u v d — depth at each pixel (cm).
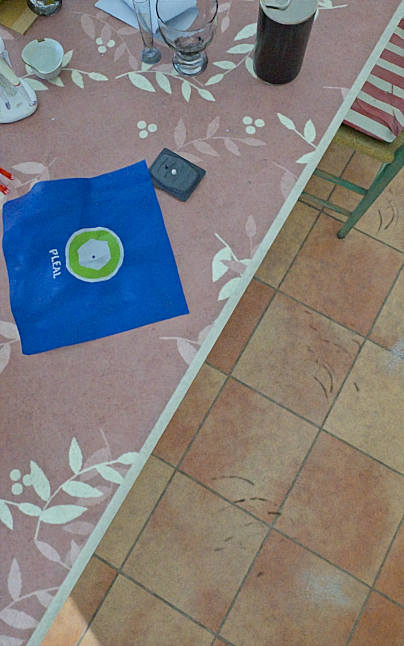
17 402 52.0
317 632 111.8
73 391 52.2
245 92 61.3
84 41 63.6
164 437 123.2
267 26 52.8
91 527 48.2
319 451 121.9
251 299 132.0
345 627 112.0
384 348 128.3
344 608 113.0
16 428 51.4
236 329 129.9
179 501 119.3
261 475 120.6
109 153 59.4
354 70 61.2
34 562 47.7
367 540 116.6
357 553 115.9
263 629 112.1
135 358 52.8
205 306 53.8
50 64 61.8
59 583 47.0
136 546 116.9
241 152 59.1
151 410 51.0
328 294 132.1
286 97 60.8
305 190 139.9
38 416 51.6
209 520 118.2
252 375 126.8
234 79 61.8
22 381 52.6
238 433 123.2
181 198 57.1
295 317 130.6
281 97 60.9
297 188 57.1
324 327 129.8
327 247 135.5
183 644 111.6
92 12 64.7
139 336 53.5
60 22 64.4
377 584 114.2
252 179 57.9
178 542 117.0
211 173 58.5
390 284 132.6
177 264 55.6
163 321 53.8
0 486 49.9
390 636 111.5
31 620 46.2
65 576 47.1
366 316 130.4
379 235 136.2
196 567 115.6
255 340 129.2
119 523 118.2
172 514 118.6
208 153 59.2
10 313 54.5
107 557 116.4
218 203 57.4
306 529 117.4
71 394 52.1
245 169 58.4
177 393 51.3
